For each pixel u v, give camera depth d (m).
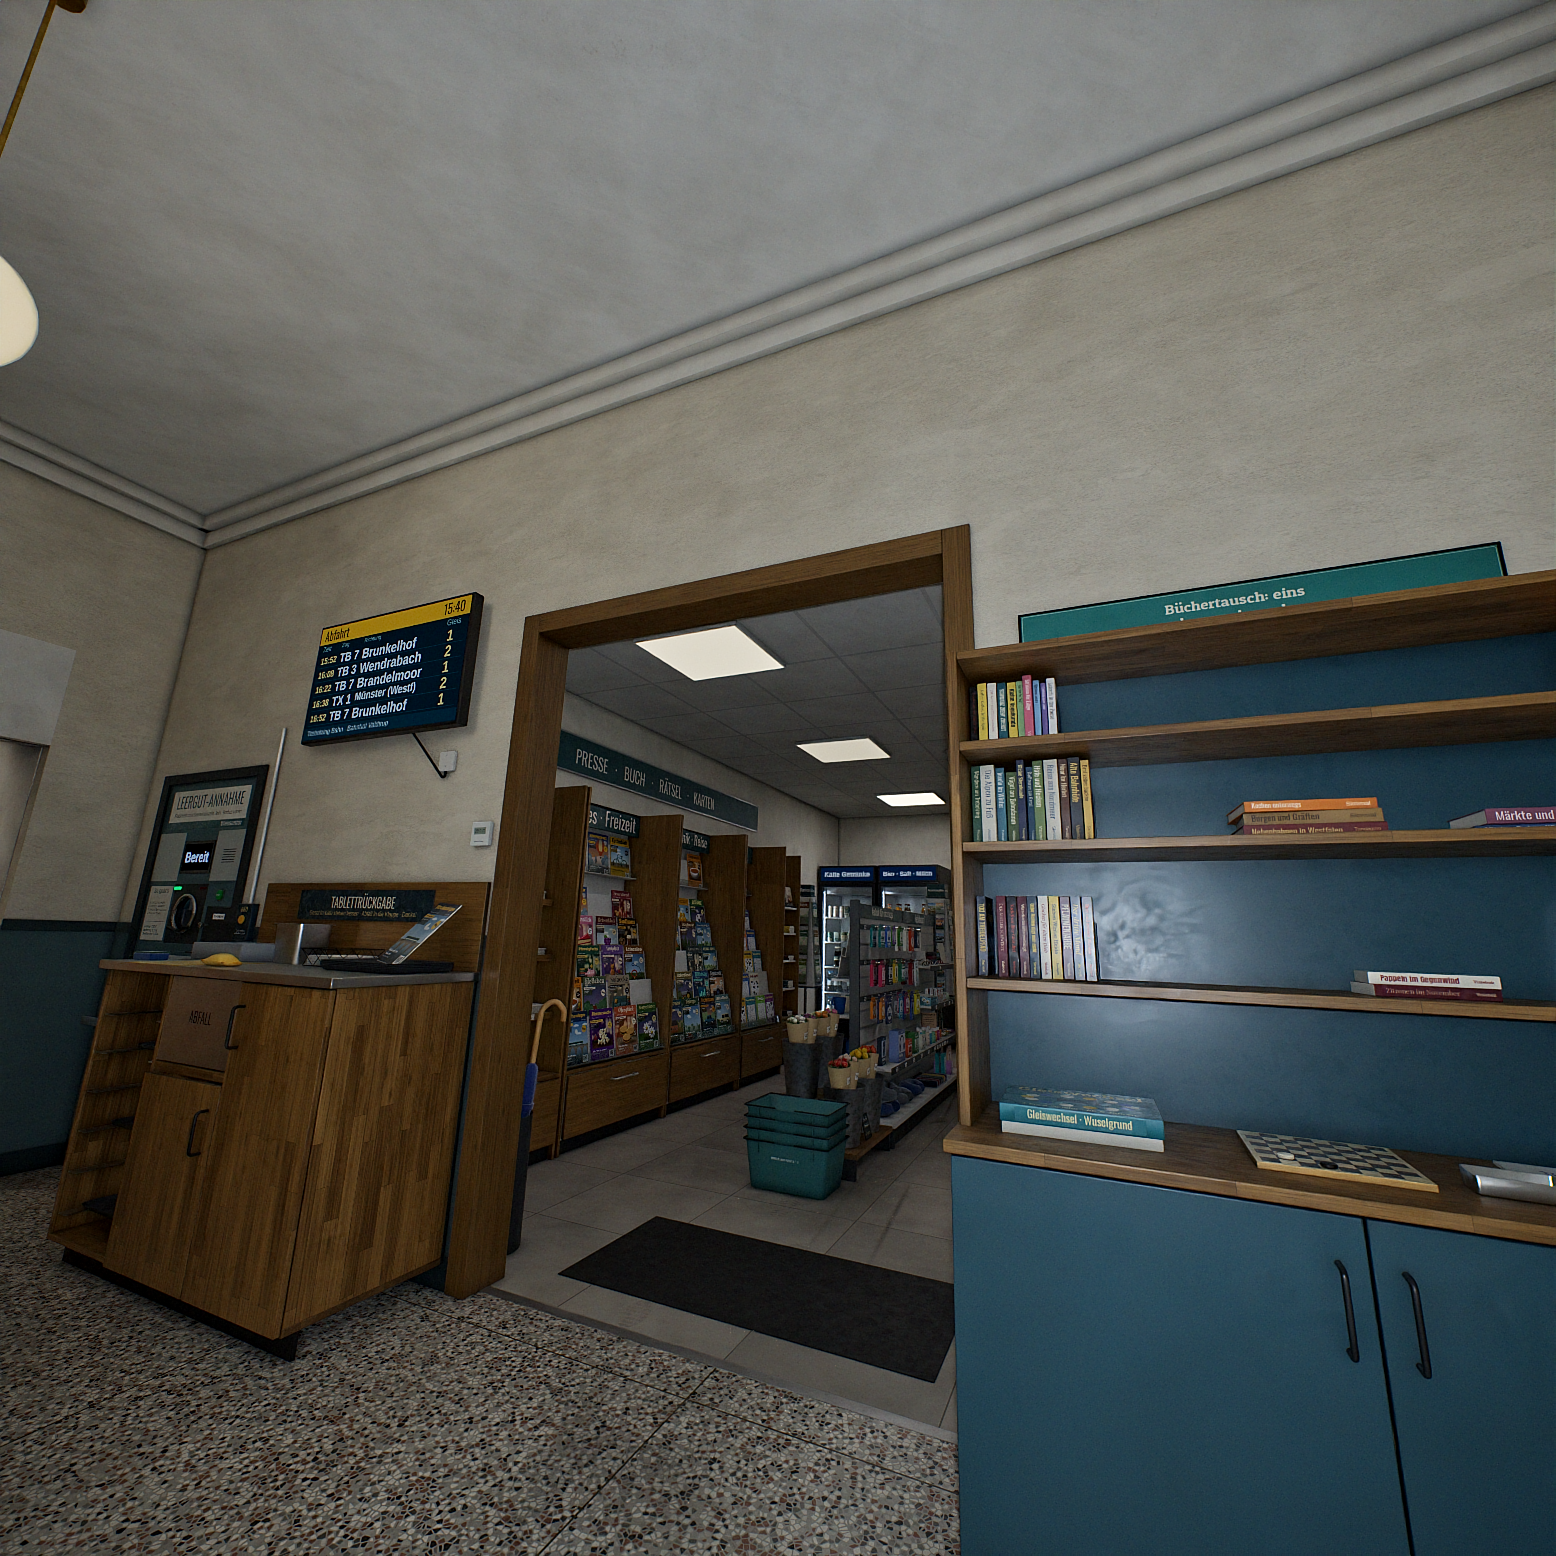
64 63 1.931
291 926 2.711
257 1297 1.925
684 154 2.108
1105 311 2.099
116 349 2.898
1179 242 2.050
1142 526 1.917
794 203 2.239
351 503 3.594
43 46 1.894
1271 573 1.760
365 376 3.000
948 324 2.321
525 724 2.711
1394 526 1.672
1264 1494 1.101
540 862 2.714
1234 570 1.797
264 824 3.273
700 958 5.522
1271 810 1.467
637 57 1.878
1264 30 1.784
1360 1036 1.485
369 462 3.470
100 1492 1.466
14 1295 2.213
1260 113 1.955
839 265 2.441
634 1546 1.377
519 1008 2.567
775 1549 1.380
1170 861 1.699
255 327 2.770
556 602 2.808
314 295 2.620
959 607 2.071
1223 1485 1.123
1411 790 1.539
